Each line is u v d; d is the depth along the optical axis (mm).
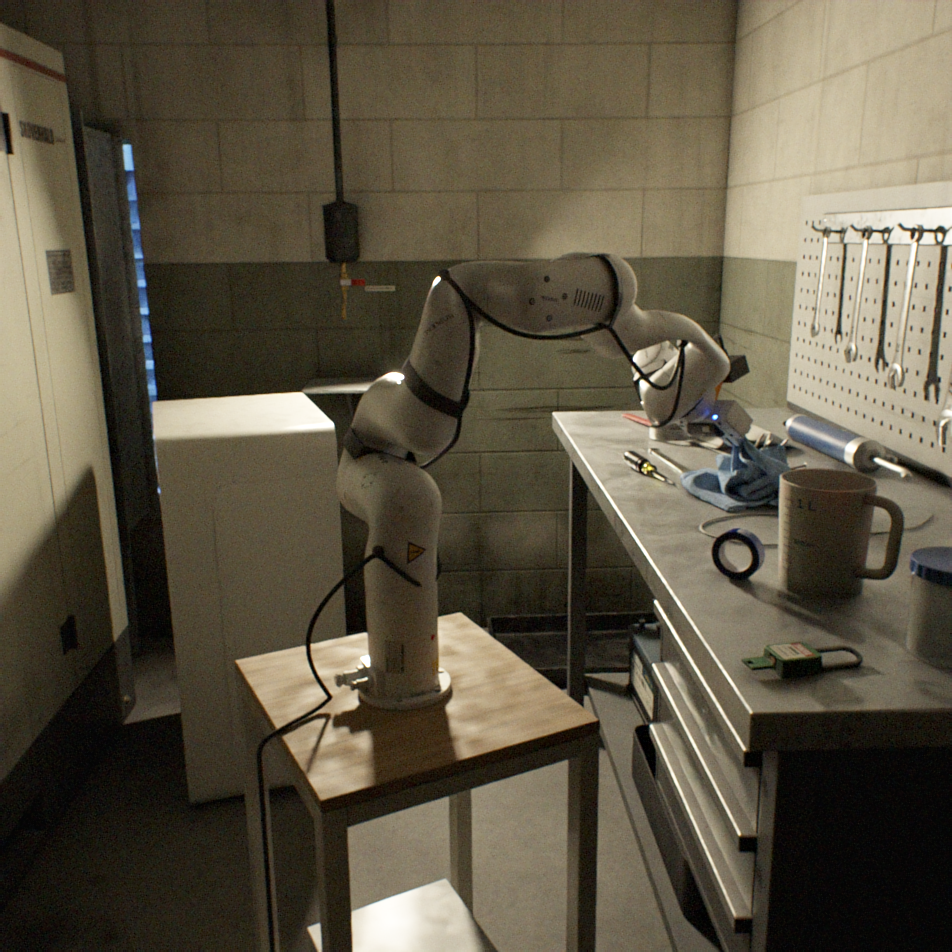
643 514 1470
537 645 2997
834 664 945
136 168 2748
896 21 1796
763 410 2303
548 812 2144
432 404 1162
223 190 2773
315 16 2670
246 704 1359
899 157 1790
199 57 2683
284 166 2763
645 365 1459
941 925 1017
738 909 1038
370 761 1101
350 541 3054
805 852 936
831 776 968
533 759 1153
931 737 876
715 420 1505
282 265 2832
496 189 2804
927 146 1690
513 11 2688
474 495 3034
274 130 2738
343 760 1104
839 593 1122
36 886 1931
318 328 2882
